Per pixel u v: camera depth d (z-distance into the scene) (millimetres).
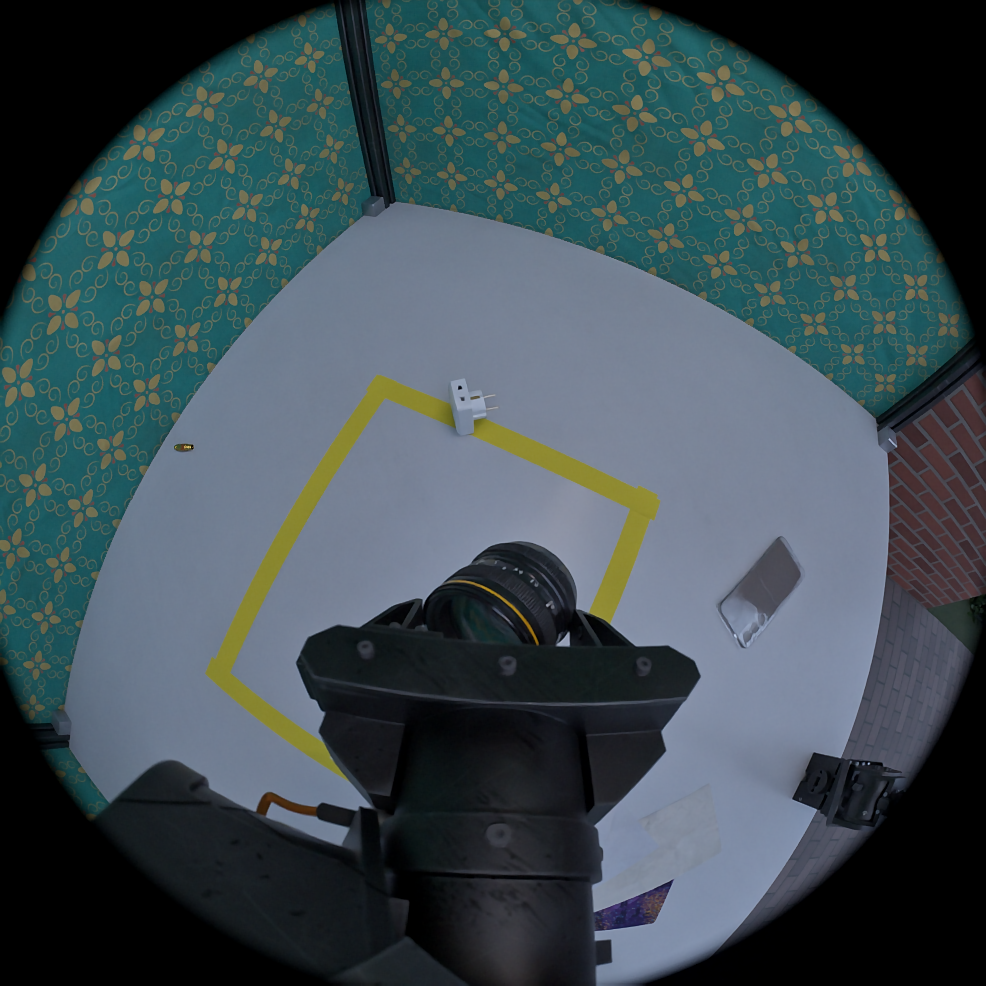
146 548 463
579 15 222
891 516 937
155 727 370
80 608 405
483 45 319
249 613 440
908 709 933
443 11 256
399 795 87
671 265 602
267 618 439
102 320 313
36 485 284
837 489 498
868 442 533
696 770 371
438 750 91
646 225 552
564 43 281
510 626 144
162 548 464
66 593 369
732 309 607
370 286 623
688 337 589
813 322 507
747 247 475
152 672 400
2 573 226
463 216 699
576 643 160
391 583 457
